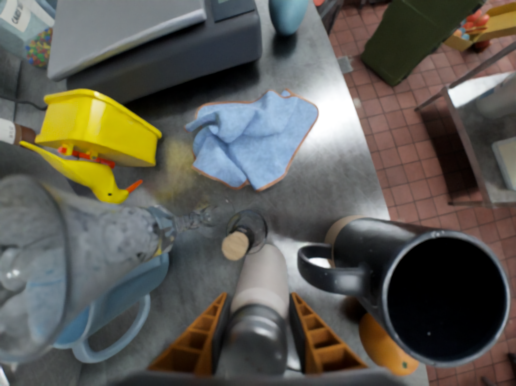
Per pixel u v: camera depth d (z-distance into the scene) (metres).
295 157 0.179
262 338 0.063
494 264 0.067
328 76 0.186
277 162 0.163
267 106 0.160
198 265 0.178
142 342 0.175
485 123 0.747
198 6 0.125
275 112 0.166
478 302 0.074
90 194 0.206
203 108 0.197
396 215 0.970
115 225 0.050
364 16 1.148
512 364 0.782
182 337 0.059
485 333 0.065
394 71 0.955
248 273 0.111
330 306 0.158
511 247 0.861
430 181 0.968
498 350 0.802
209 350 0.058
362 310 0.154
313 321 0.072
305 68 0.190
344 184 0.170
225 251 0.076
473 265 0.077
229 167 0.158
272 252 0.147
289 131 0.181
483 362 0.805
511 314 0.816
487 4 1.047
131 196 0.197
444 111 1.003
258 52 0.170
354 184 0.169
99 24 0.137
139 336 0.176
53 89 0.239
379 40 0.903
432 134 0.997
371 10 1.148
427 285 0.104
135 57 0.147
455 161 0.961
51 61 0.140
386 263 0.074
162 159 0.198
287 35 0.182
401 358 0.104
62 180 0.167
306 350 0.060
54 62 0.139
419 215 0.954
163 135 0.202
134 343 0.176
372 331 0.125
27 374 0.117
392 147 1.022
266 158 0.164
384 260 0.076
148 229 0.067
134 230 0.058
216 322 0.069
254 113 0.150
